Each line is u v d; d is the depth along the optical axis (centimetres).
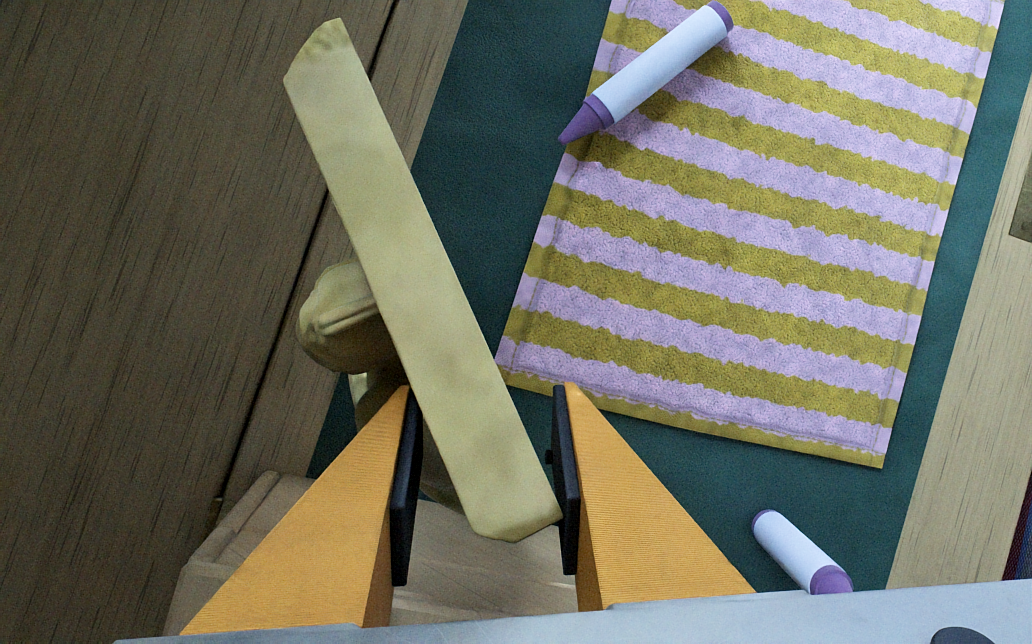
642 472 12.7
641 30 39.4
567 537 12.6
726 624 7.3
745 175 40.4
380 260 13.3
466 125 37.9
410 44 37.5
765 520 39.4
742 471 40.5
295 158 36.4
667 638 7.1
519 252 38.4
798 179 41.0
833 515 41.4
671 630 7.2
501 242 38.2
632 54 39.3
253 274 36.0
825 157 41.3
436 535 33.3
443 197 37.7
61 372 34.4
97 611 34.5
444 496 18.5
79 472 34.5
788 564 35.7
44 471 34.2
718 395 40.0
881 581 41.9
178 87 35.5
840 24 41.6
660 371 39.4
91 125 34.8
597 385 38.8
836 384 41.3
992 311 43.5
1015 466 43.6
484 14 38.2
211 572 25.7
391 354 15.3
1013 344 43.7
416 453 13.8
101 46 34.9
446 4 37.9
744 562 40.4
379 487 11.9
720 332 40.1
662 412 39.4
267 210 36.1
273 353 36.2
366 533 10.9
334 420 36.6
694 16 38.6
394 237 13.4
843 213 41.5
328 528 11.0
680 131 39.8
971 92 43.1
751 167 40.5
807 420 40.9
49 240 34.4
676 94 39.8
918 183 42.4
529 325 38.2
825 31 41.4
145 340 35.1
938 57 42.7
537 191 38.6
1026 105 44.1
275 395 36.1
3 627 33.8
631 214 39.2
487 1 38.2
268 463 36.0
